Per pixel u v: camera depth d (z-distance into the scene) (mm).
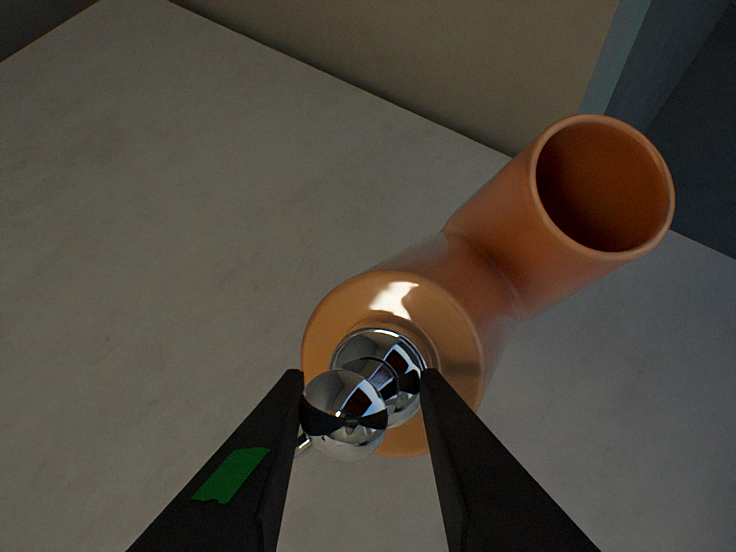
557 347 415
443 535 349
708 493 358
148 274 461
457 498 100
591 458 372
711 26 1588
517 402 394
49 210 501
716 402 389
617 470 367
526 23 470
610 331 421
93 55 619
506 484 102
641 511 353
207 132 548
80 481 374
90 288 455
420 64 576
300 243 473
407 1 529
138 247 476
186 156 532
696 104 1571
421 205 491
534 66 496
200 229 484
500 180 260
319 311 189
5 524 361
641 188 257
